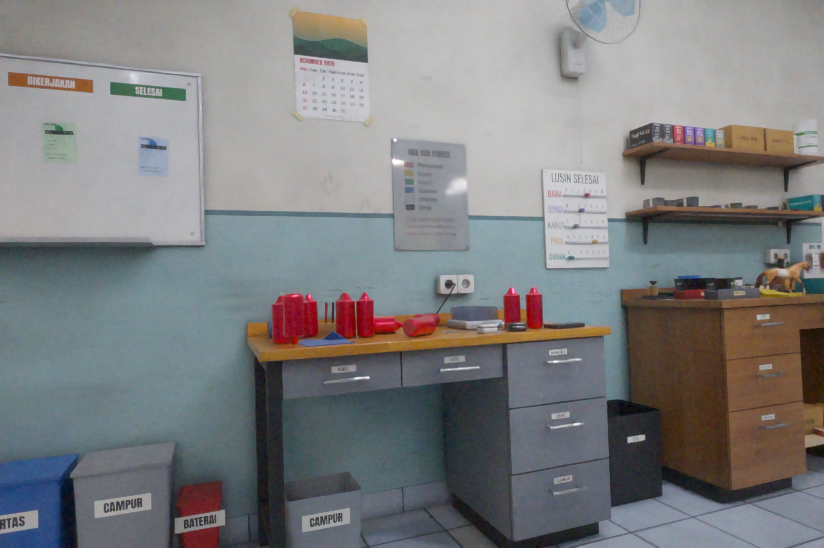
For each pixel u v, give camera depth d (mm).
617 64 2622
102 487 1555
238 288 1946
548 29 2481
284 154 2023
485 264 2317
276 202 2006
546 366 1778
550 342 1787
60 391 1736
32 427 1705
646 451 2185
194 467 1872
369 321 1744
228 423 1917
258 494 1889
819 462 2550
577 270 2491
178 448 1856
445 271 2247
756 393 2129
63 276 1751
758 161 2842
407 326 1694
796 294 2236
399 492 2139
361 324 1741
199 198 1896
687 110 2779
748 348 2122
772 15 3042
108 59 1821
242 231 1958
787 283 2868
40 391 1716
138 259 1832
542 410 1766
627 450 2150
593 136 2553
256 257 1973
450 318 2230
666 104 2728
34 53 1744
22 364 1702
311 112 2065
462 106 2304
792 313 2222
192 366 1881
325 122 2085
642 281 2629
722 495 2121
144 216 1831
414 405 2176
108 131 1800
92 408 1767
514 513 1714
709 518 1992
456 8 2311
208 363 1900
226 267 1934
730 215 2657
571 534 1858
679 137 2520
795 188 3060
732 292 2184
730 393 2077
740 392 2097
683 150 2545
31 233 1711
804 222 3078
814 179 3123
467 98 2314
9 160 1697
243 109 1975
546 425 1767
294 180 2033
